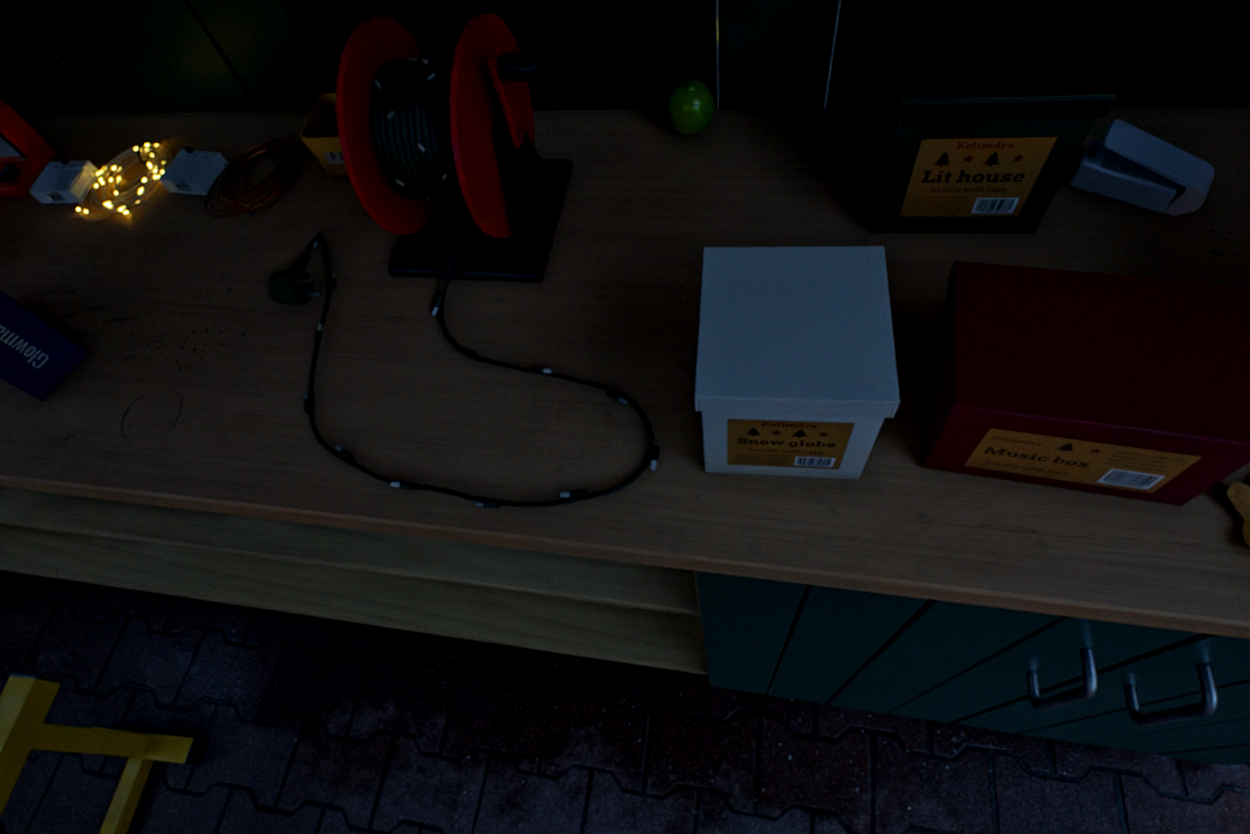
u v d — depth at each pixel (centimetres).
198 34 83.3
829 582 54.5
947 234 67.3
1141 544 51.1
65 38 87.0
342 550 104.0
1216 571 49.5
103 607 158.5
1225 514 51.3
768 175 74.2
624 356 65.1
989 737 123.7
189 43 84.6
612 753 130.2
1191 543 50.7
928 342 60.1
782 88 77.3
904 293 64.6
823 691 108.3
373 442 64.0
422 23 77.4
